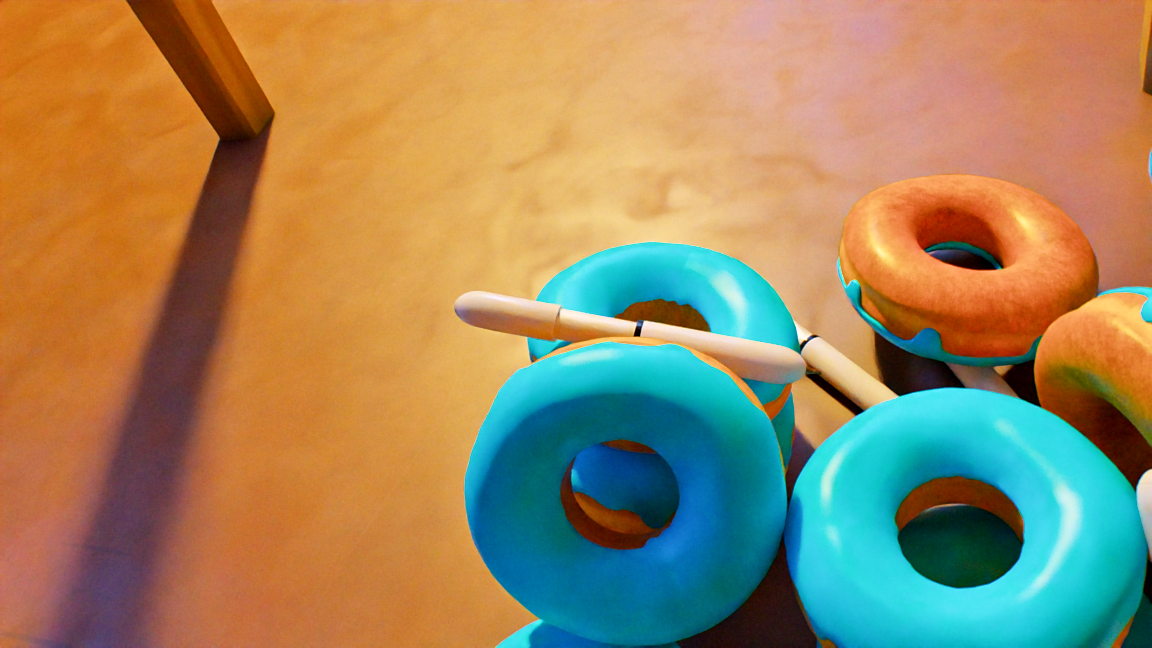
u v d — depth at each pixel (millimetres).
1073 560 255
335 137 640
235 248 587
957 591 264
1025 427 287
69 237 650
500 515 301
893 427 298
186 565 433
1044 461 278
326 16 764
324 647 385
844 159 489
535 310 329
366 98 662
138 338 554
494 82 630
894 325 366
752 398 299
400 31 713
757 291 356
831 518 281
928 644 252
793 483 375
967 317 349
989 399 298
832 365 392
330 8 772
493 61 648
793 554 284
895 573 268
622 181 526
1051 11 520
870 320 373
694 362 288
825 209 469
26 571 458
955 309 350
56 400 538
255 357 515
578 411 288
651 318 377
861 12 568
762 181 495
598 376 287
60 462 503
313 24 761
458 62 660
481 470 301
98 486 483
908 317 360
